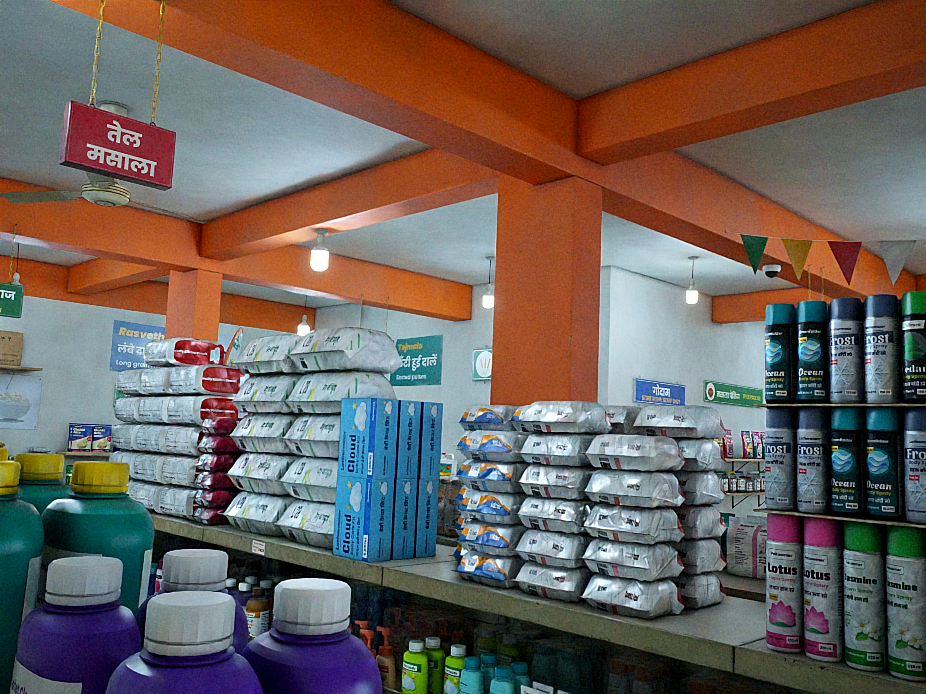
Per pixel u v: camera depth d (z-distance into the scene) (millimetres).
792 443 1305
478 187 3977
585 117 3453
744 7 2720
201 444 2680
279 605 367
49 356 7570
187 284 5934
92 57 3298
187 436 2737
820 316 1292
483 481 1773
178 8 2231
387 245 6333
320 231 4922
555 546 1618
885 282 6087
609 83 3331
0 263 7324
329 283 6649
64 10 2932
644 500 1484
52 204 5179
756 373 8427
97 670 381
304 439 2249
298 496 2300
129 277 6813
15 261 7411
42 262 7571
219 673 319
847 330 1252
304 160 4434
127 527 514
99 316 7907
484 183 3911
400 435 2076
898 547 1167
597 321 3513
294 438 2308
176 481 2768
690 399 7473
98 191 3657
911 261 6139
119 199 3724
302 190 4973
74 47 3218
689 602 1576
